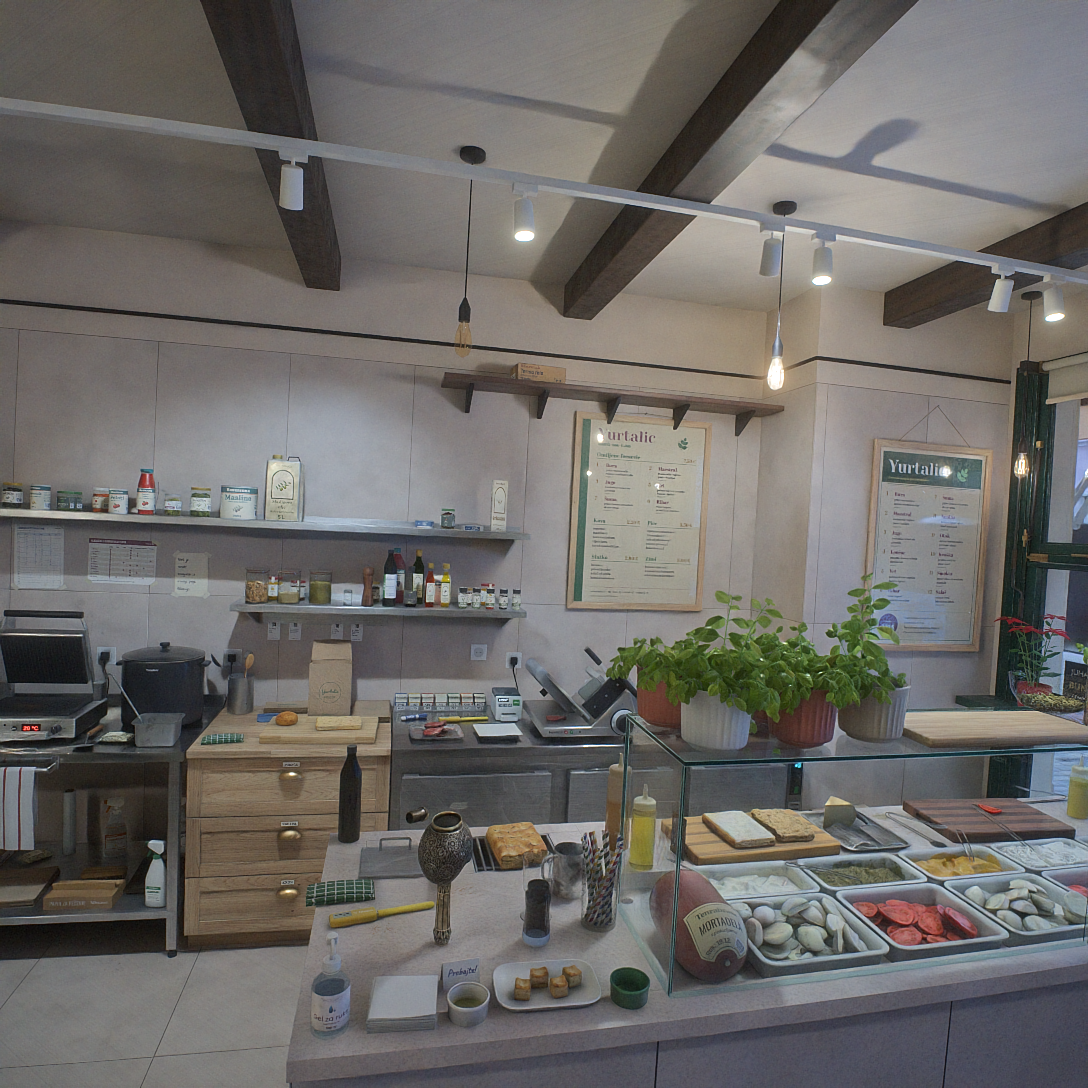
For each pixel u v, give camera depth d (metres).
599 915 1.602
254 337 3.380
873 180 2.431
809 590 3.505
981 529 3.697
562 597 3.772
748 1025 1.349
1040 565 3.515
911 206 2.603
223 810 2.806
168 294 3.288
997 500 3.739
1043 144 2.134
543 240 3.126
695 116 2.083
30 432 3.183
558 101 2.078
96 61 1.963
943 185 2.432
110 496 3.033
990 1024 1.544
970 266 2.985
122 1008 2.471
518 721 3.428
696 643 1.422
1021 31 1.662
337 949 1.477
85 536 3.251
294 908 2.888
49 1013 2.415
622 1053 1.347
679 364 3.867
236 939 2.898
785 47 1.586
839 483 3.520
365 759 2.923
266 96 1.832
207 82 2.052
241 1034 2.388
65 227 3.178
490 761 3.034
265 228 3.130
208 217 3.032
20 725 2.717
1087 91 1.864
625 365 3.798
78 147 2.457
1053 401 3.439
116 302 3.239
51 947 2.783
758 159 2.343
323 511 3.484
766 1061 1.419
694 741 1.419
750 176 2.459
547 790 3.092
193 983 2.635
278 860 2.865
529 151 2.374
